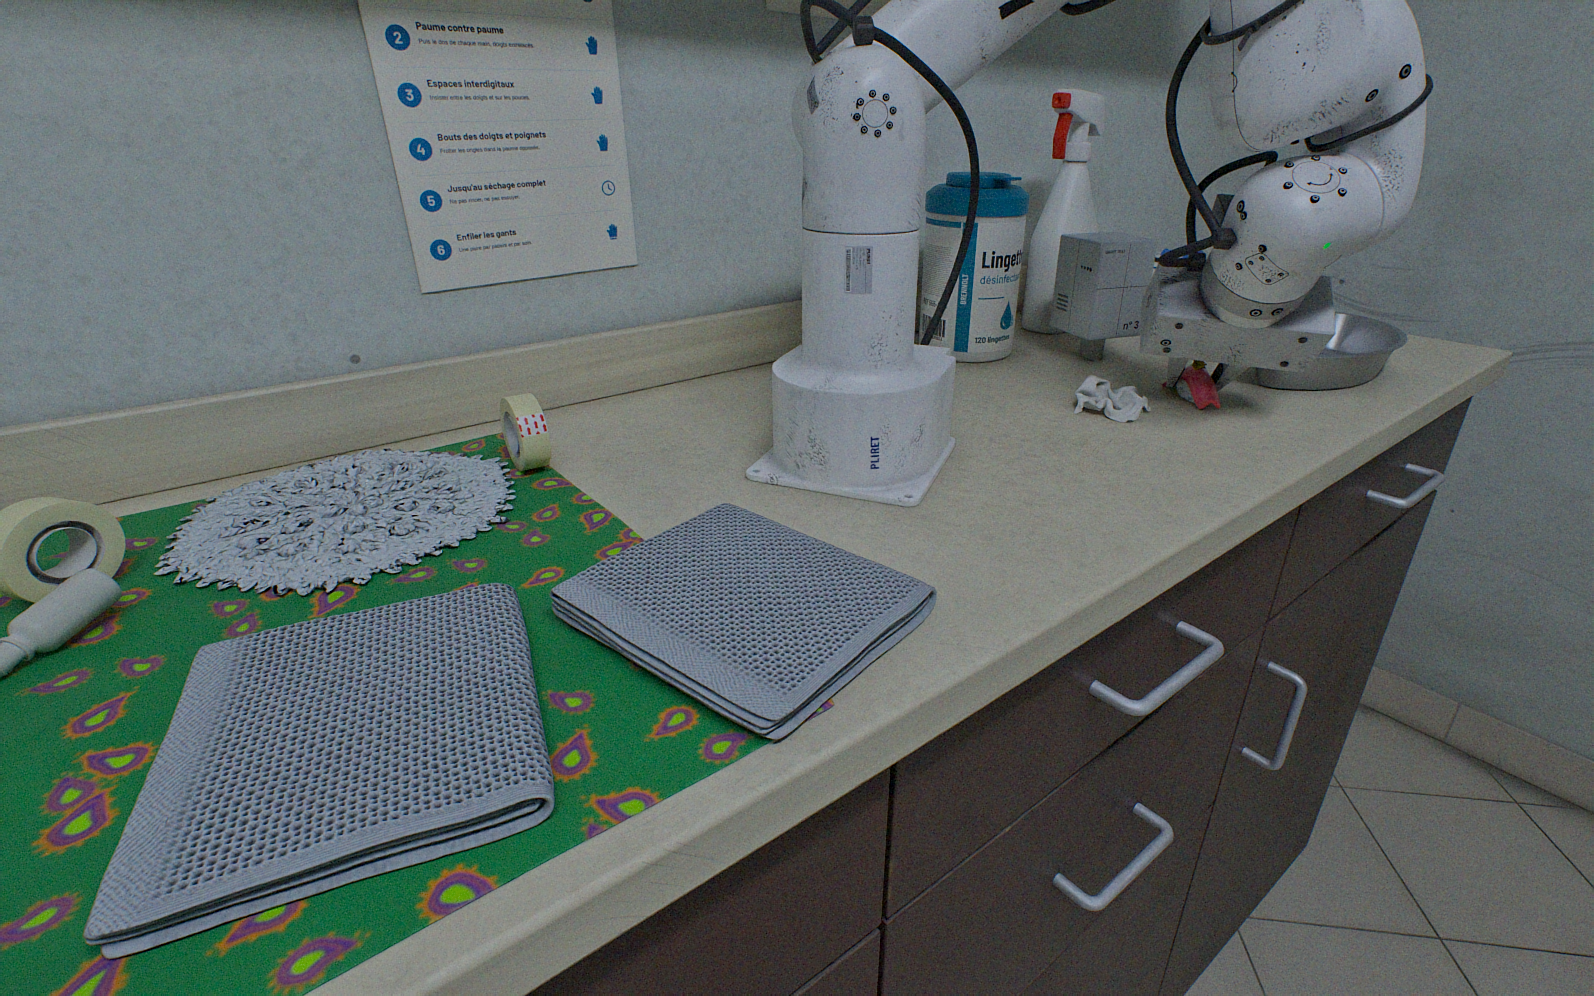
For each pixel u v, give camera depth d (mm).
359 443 621
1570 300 1282
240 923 255
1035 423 685
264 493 541
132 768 317
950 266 820
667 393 756
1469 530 1465
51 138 477
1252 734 820
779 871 368
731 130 752
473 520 505
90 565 432
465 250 638
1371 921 1229
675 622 382
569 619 401
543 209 666
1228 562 607
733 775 316
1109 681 537
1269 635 741
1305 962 1168
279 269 567
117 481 535
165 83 500
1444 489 1479
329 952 247
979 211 787
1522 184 1291
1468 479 1446
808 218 515
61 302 503
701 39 705
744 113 755
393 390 624
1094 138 1097
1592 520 1329
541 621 411
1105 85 1075
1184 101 1204
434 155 602
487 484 556
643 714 347
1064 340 945
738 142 761
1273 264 551
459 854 279
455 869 274
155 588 437
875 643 383
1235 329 631
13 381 501
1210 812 824
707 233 772
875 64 465
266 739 309
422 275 624
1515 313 1338
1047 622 414
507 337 684
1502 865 1324
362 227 590
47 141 477
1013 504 541
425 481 558
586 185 681
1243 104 510
